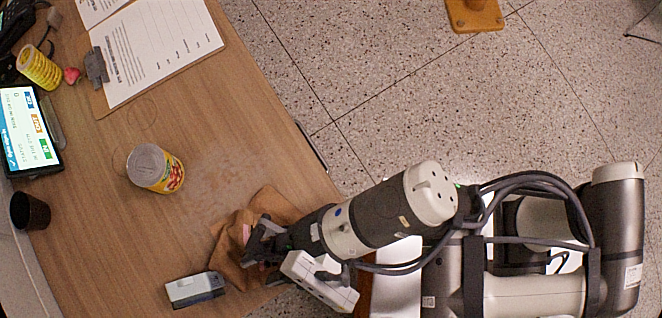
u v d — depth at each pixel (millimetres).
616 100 1641
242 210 735
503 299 442
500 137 1604
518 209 597
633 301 366
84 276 772
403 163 1584
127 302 764
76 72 829
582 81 1655
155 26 872
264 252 554
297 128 834
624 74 1668
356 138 1601
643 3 1767
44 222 764
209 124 834
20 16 830
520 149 1595
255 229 521
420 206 407
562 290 417
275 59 1662
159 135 830
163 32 869
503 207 643
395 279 792
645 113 1632
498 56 1670
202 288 672
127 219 797
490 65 1662
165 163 716
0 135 669
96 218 796
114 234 791
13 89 762
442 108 1625
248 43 1675
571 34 1699
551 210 530
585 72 1664
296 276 444
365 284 1287
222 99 844
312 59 1662
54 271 772
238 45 867
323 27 1689
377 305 782
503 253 620
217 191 809
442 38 1682
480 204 476
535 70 1660
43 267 772
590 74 1662
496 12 1675
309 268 447
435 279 471
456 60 1664
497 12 1675
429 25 1693
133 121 836
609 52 1688
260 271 768
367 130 1607
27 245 766
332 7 1707
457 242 473
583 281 405
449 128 1610
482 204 478
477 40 1683
